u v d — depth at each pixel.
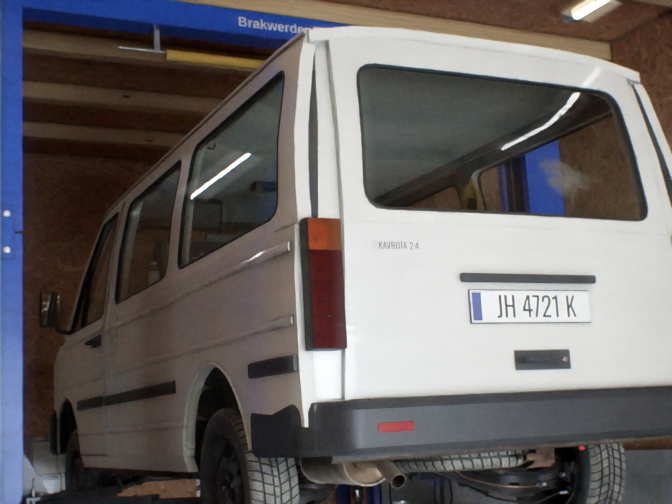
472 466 3.692
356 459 3.252
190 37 5.482
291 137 3.448
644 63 6.418
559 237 3.742
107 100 7.024
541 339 3.621
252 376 3.526
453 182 5.598
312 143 3.510
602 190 6.748
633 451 6.280
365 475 3.600
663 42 6.271
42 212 8.467
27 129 7.652
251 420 3.554
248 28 5.502
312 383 3.253
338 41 3.629
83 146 8.417
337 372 3.306
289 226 3.356
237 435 3.787
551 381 3.613
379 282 3.393
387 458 3.299
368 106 4.672
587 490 4.349
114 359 5.393
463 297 3.513
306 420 3.222
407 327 3.404
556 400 3.524
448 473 4.614
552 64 4.030
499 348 3.537
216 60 5.440
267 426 3.428
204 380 4.175
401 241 3.453
